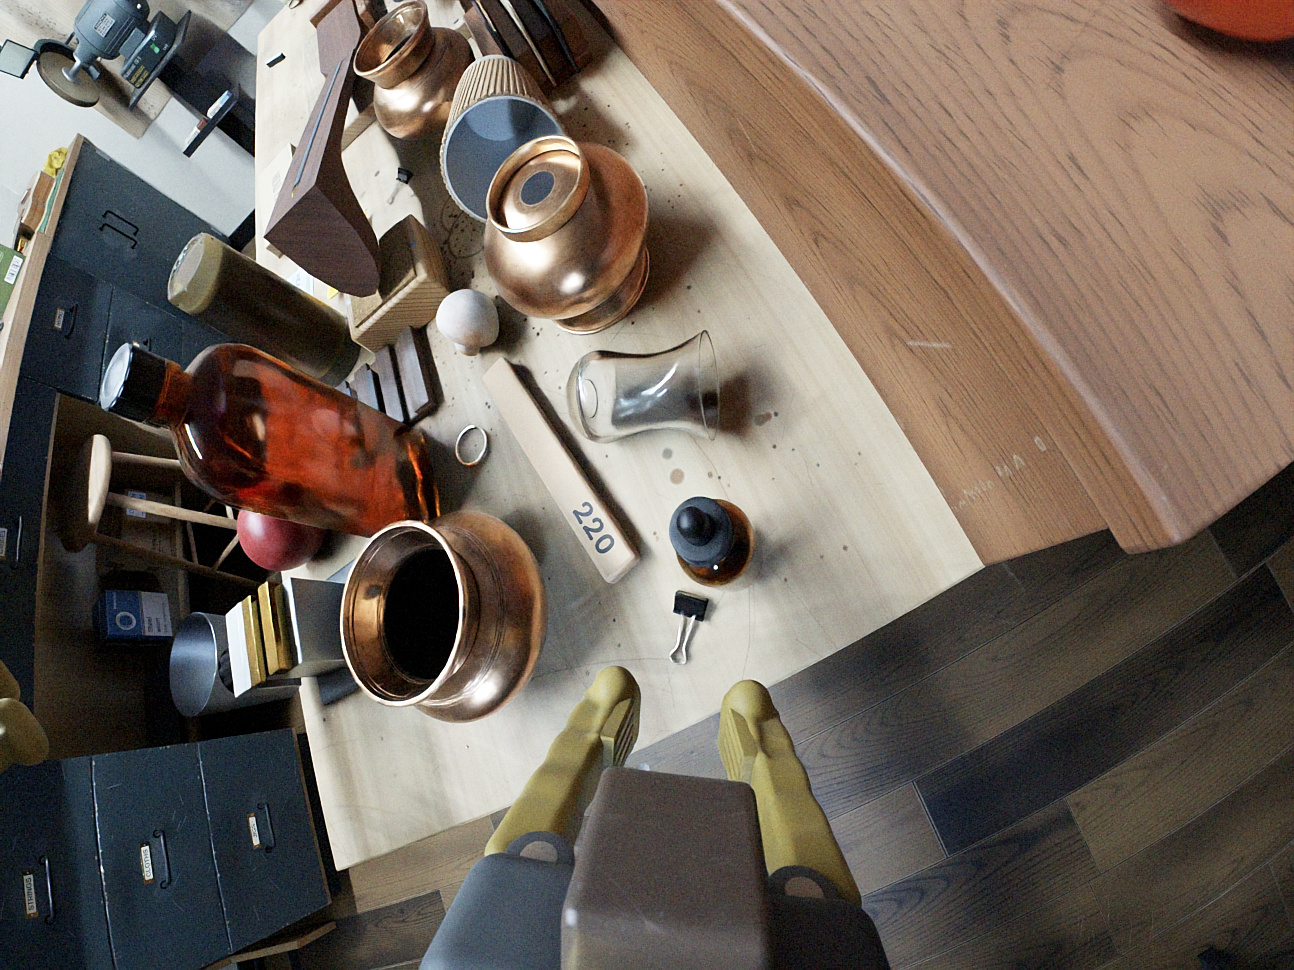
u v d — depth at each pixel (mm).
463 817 313
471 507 363
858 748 969
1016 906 794
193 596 1801
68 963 682
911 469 262
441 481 378
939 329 177
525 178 289
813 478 281
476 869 93
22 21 1240
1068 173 91
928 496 256
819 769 987
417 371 396
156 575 1567
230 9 1588
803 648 264
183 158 1929
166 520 1576
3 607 854
